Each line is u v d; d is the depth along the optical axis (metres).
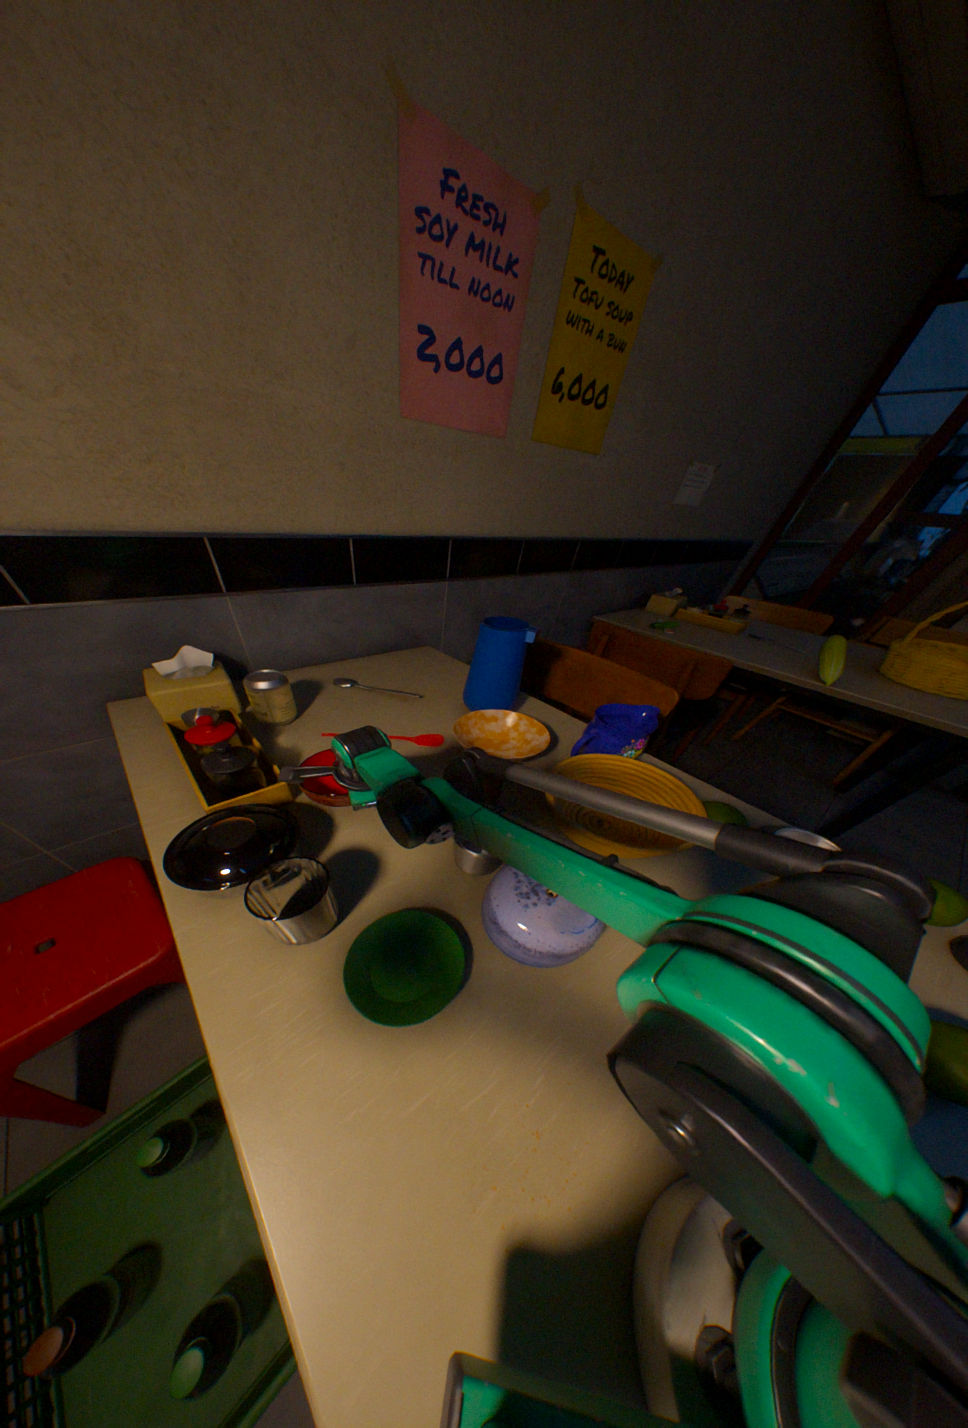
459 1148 0.256
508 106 0.514
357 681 0.837
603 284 0.732
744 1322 0.169
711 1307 0.190
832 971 0.099
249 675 0.611
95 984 0.520
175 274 0.445
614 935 0.391
